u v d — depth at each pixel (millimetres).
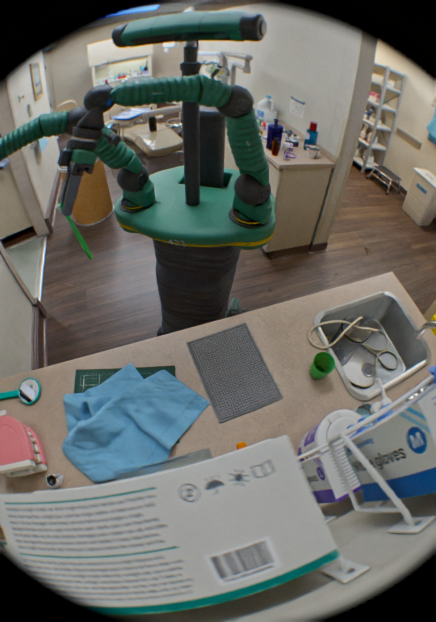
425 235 2698
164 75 4321
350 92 1200
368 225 2664
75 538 106
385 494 167
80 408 688
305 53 1312
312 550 108
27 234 2505
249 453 142
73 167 466
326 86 1351
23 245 2407
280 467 138
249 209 886
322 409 756
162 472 195
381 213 2831
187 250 1045
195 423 733
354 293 991
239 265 2250
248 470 137
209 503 126
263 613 93
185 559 106
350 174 3321
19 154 1691
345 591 86
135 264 2238
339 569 116
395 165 3094
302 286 2153
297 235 2145
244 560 107
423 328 659
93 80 3162
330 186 1812
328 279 2204
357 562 118
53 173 2791
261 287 2134
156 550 108
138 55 3043
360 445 199
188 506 124
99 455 661
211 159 939
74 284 2120
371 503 247
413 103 2198
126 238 2413
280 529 117
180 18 375
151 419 715
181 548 110
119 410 725
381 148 3057
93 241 2399
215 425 731
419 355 895
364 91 1177
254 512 123
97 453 664
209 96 496
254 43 1742
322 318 932
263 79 1952
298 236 2158
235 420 740
